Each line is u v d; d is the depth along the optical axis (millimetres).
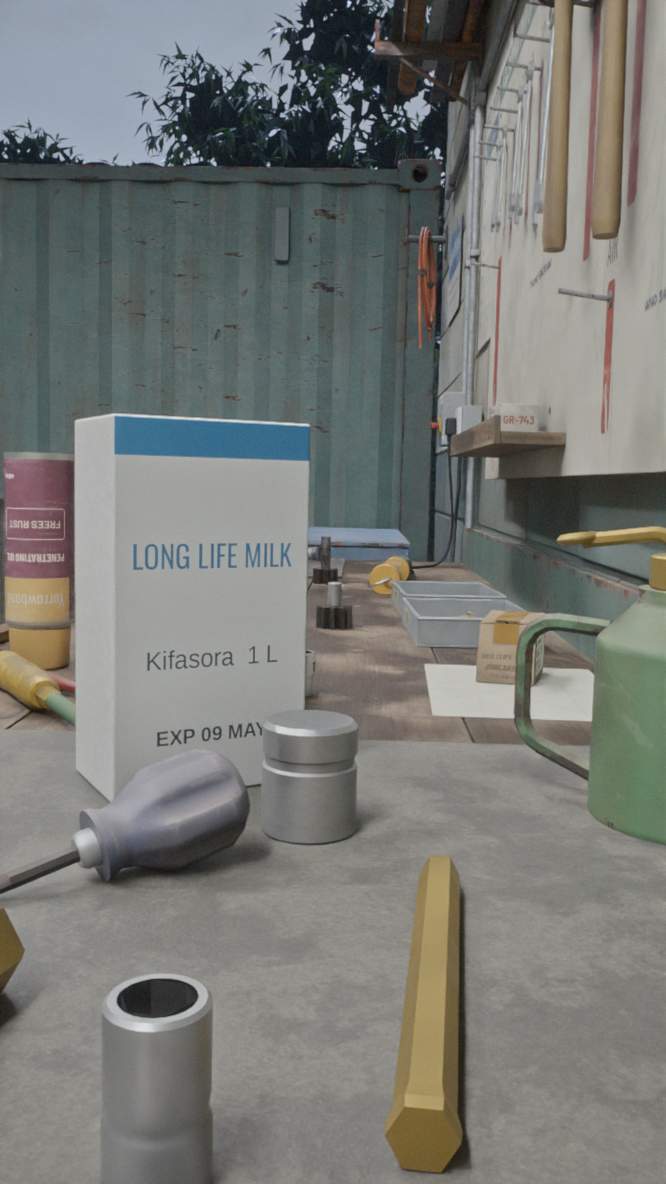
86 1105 227
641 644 406
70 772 483
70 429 4414
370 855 384
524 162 1407
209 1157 200
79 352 4398
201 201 4311
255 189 4281
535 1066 246
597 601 1101
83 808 430
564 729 790
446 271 3414
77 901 336
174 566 437
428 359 4324
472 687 944
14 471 952
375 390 4352
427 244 3436
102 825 344
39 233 4350
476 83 2324
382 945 309
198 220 4313
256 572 456
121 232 4315
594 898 348
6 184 4317
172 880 355
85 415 4431
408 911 334
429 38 2418
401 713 831
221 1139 216
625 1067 246
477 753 534
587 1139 219
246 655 457
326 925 322
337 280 4343
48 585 963
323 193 4281
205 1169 198
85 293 4378
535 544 1600
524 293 1501
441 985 259
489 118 2264
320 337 4341
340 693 904
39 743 534
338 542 2687
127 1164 192
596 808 429
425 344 4318
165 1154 191
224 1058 246
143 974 287
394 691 919
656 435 816
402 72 2643
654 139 843
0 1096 229
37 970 288
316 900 341
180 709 445
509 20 2016
